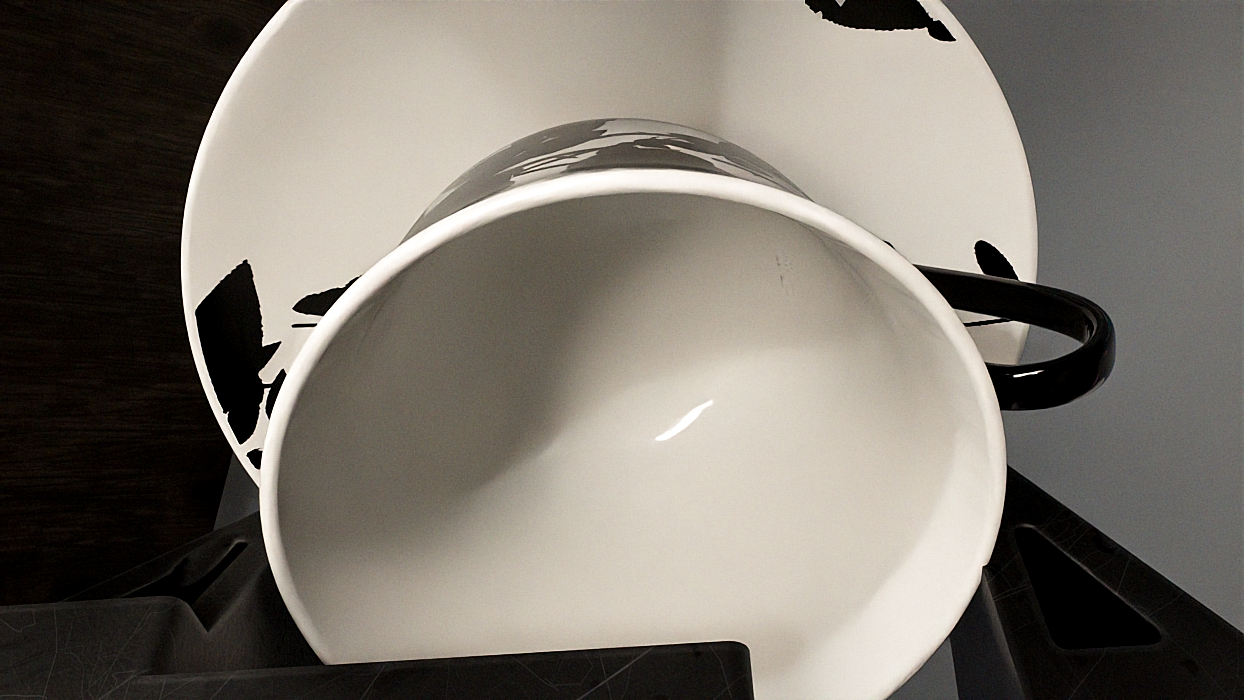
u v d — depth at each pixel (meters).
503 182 0.121
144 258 0.844
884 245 0.107
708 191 0.103
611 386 0.188
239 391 0.174
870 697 0.137
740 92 0.167
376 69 0.157
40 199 0.776
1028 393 0.127
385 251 0.176
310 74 0.153
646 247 0.176
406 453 0.160
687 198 0.171
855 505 0.153
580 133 0.136
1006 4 0.501
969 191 0.167
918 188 0.170
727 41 0.161
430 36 0.156
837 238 0.107
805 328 0.174
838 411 0.164
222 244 0.163
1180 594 0.121
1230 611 0.419
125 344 0.856
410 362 0.167
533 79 0.164
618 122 0.142
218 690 0.096
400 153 0.168
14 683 0.099
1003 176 0.163
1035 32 0.490
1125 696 0.112
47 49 0.746
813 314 0.171
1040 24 0.489
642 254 0.177
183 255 0.161
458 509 0.167
